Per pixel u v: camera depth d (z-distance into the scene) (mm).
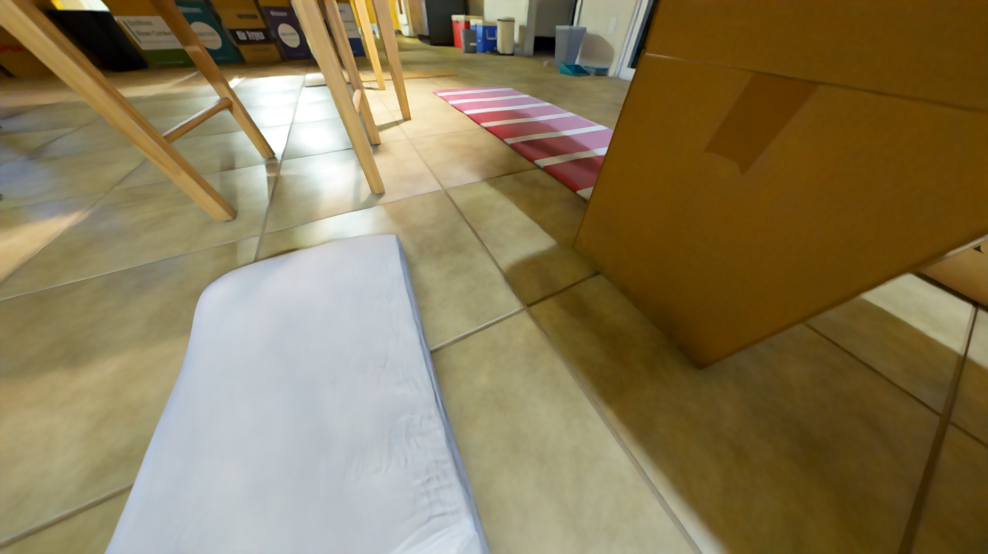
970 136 125
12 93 1344
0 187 605
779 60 176
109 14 1830
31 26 276
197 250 464
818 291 201
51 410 267
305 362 285
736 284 257
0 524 203
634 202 338
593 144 899
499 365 331
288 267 362
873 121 151
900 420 292
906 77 135
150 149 395
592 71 2318
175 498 194
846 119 160
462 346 348
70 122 985
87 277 406
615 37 2016
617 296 419
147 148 393
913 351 360
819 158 176
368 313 336
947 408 304
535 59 2912
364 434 236
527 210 589
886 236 161
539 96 1464
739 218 235
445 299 403
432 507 202
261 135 714
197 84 1557
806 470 256
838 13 146
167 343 330
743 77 198
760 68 187
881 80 143
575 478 250
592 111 1267
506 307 396
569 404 300
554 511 231
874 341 371
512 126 1000
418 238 506
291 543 180
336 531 185
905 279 474
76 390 283
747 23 182
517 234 525
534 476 250
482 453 262
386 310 345
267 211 562
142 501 195
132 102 1224
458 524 197
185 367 275
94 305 367
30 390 280
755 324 253
